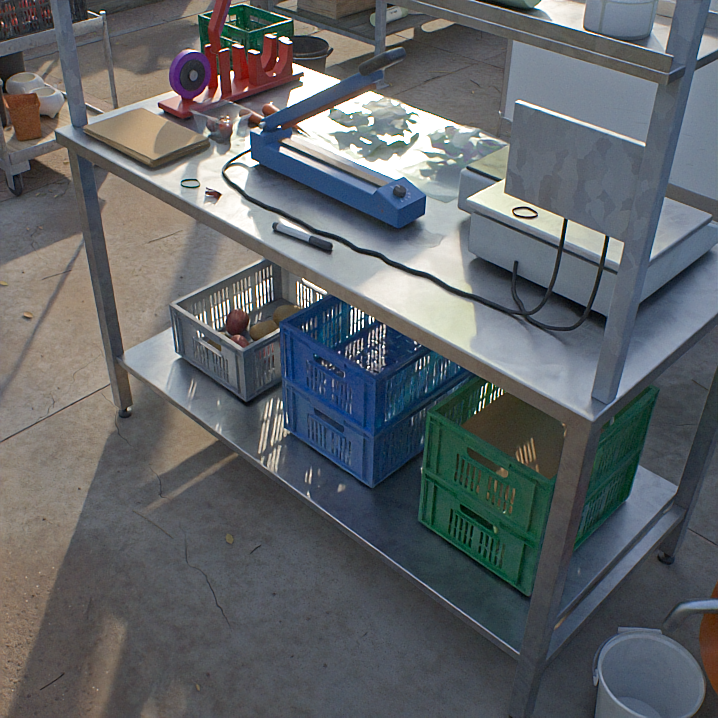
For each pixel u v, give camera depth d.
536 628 1.699
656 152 1.139
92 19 3.562
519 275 1.662
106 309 2.434
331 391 2.090
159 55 5.082
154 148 2.020
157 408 2.706
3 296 3.162
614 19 1.116
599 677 1.790
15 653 2.033
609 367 1.341
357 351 2.365
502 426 2.060
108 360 2.551
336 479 2.167
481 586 1.923
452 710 1.942
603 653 1.842
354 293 1.614
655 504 2.117
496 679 2.003
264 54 2.391
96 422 2.652
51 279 3.252
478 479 1.927
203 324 2.364
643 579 2.227
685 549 2.304
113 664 2.018
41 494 2.422
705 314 1.572
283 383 2.203
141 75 4.835
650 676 1.919
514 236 1.604
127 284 3.233
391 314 1.567
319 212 1.838
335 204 1.866
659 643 1.869
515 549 1.868
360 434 2.071
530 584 1.869
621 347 1.314
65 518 2.357
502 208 1.614
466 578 1.939
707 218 1.599
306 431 2.243
